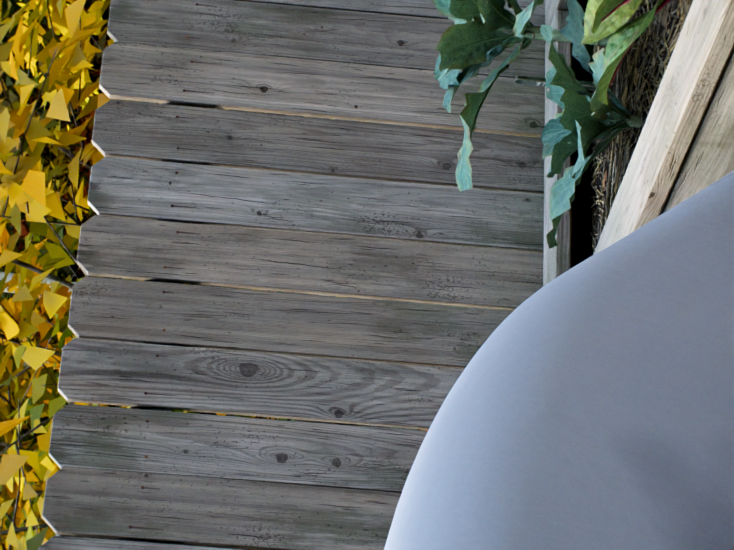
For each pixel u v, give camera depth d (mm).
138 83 4742
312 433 4400
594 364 59
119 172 4636
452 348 4516
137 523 4276
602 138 4469
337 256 4592
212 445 4367
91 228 4569
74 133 6938
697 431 55
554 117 4571
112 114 4700
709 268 71
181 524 4283
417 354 4502
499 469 51
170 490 4314
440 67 4124
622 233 3635
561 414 55
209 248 4573
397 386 4464
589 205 4570
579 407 55
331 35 4847
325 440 4395
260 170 4670
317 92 4775
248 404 4414
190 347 4461
